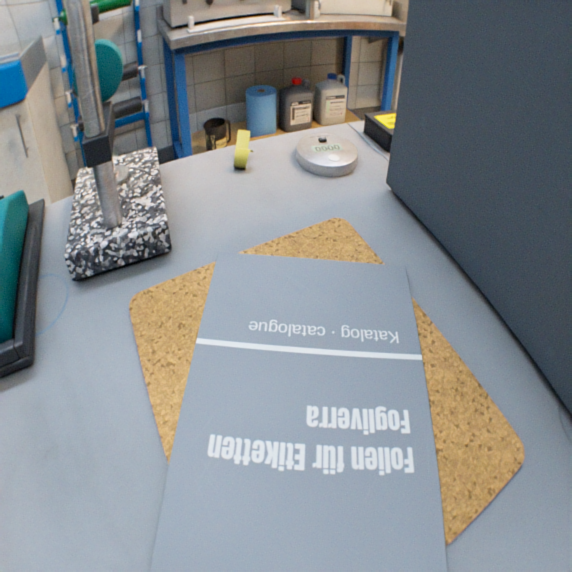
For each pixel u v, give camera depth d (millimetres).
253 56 2176
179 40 1411
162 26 1615
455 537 226
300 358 315
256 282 369
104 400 288
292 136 588
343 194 486
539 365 307
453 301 373
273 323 338
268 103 2044
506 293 336
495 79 283
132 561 210
